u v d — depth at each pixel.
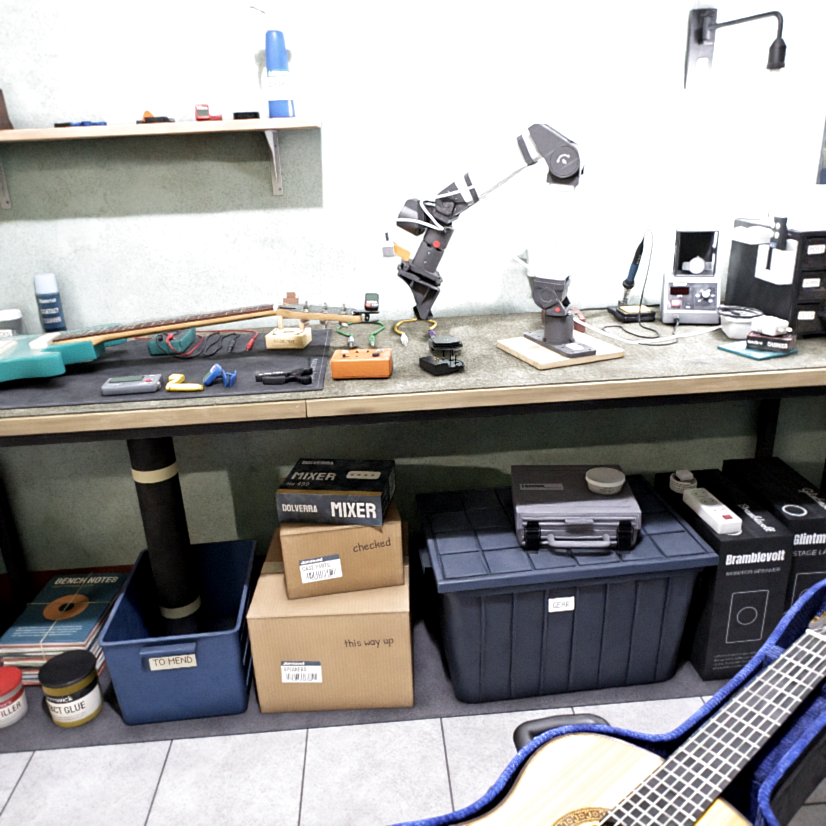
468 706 1.681
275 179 1.778
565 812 0.748
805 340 1.569
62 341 1.504
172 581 1.835
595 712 1.654
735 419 2.091
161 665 1.610
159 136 1.729
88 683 1.666
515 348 1.546
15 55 1.650
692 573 1.582
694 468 2.139
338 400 1.349
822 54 1.760
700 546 1.616
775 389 1.419
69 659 1.703
